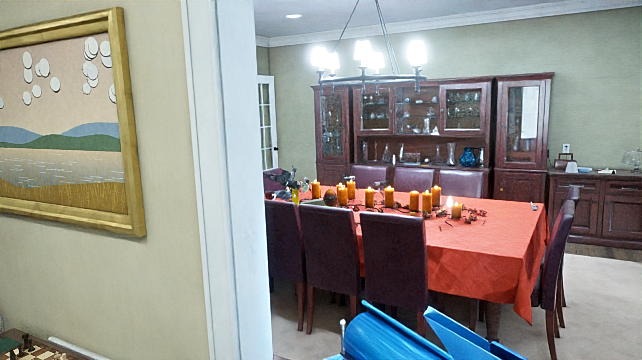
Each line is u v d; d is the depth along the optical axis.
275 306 3.600
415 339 1.564
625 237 4.675
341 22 5.789
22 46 1.544
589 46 4.942
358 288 2.932
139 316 1.480
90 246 1.553
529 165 5.124
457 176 4.115
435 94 5.829
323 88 6.266
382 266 2.751
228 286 1.223
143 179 1.355
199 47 1.137
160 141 1.291
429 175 4.269
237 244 1.222
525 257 2.549
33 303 1.820
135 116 1.326
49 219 1.595
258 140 1.284
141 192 1.366
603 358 2.743
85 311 1.638
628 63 4.795
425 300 2.657
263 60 6.929
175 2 1.174
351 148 6.307
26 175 1.672
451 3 4.864
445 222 3.203
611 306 3.412
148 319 1.459
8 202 1.740
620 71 4.841
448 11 5.300
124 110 1.302
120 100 1.296
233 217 1.201
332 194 3.423
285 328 3.240
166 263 1.368
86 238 1.557
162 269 1.382
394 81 3.808
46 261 1.715
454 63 5.678
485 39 5.452
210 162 1.185
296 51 6.782
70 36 1.390
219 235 1.213
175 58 1.207
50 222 1.654
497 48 5.403
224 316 1.256
